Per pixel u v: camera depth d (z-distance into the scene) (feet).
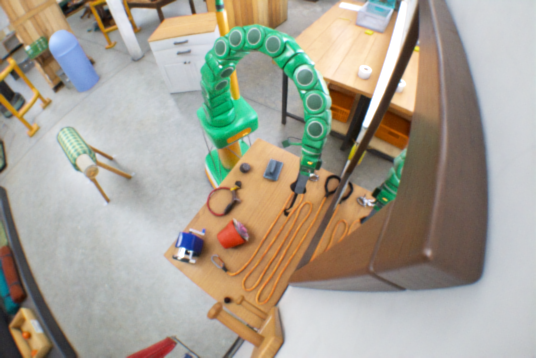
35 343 2.609
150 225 5.434
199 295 4.309
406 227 0.196
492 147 0.184
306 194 3.087
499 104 0.189
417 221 0.178
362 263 0.271
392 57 4.085
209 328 3.824
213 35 6.959
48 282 4.149
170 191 6.079
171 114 8.097
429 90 0.315
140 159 6.858
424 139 0.261
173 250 2.668
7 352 1.968
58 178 6.493
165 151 7.006
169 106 8.398
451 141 0.198
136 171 6.566
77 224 5.395
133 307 4.044
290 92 8.407
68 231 5.231
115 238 5.175
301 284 0.938
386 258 0.203
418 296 0.195
